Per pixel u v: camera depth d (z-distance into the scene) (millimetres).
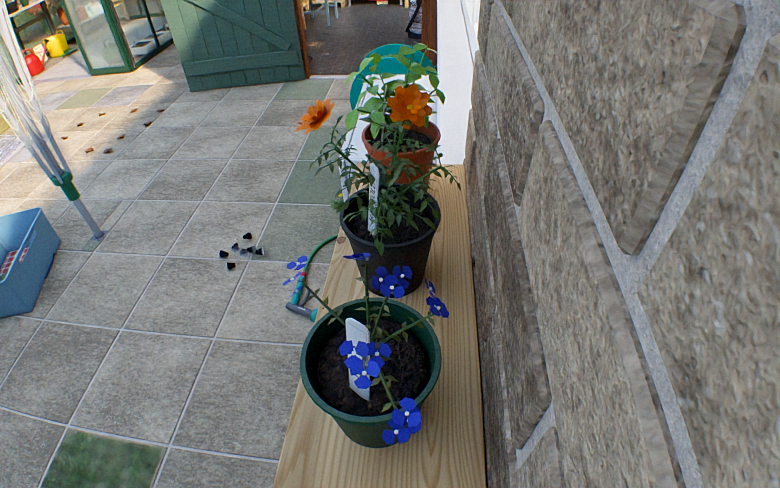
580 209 143
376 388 261
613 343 108
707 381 67
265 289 1907
